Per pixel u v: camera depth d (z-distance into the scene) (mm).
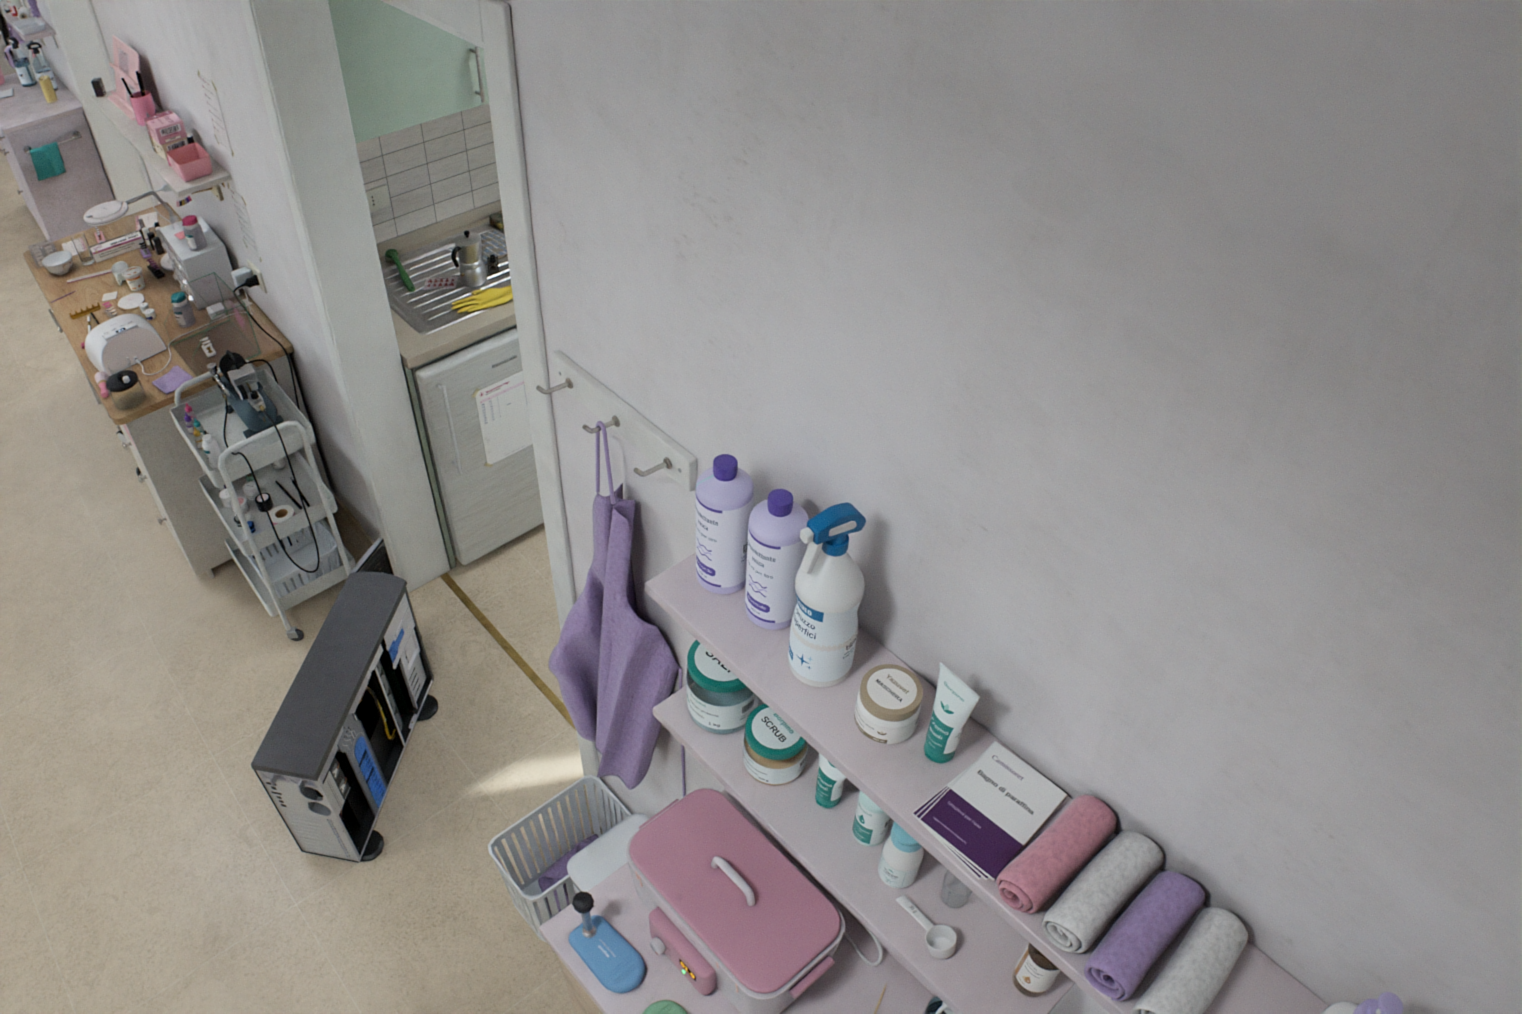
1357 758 832
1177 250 765
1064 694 1098
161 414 2977
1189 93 698
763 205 1121
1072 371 899
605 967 1654
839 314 1107
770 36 993
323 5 2205
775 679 1282
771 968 1536
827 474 1257
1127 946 983
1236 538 839
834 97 967
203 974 2424
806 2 936
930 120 892
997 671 1171
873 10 881
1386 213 629
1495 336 608
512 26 1346
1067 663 1073
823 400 1197
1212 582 878
